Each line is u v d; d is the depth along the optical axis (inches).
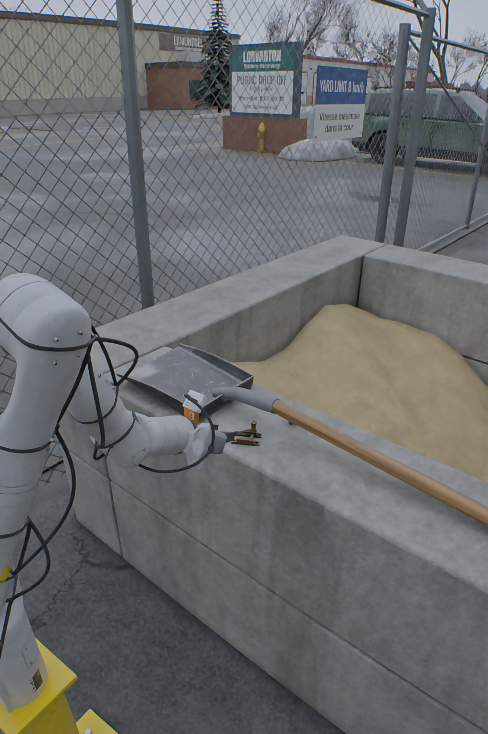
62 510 83.50
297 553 46.81
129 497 65.23
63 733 35.83
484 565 36.28
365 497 42.57
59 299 21.05
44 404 22.34
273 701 57.11
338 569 43.91
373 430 76.08
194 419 39.14
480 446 85.31
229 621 60.69
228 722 55.03
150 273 88.89
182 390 56.16
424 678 42.08
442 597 37.39
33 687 32.45
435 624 38.89
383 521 40.18
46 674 34.14
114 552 76.04
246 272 93.92
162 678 59.35
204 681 59.12
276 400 49.47
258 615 55.72
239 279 90.47
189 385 57.17
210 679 59.34
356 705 50.22
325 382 82.62
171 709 56.19
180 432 36.64
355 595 43.77
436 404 89.33
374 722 49.35
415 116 151.22
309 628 50.27
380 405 80.67
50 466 93.11
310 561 46.02
